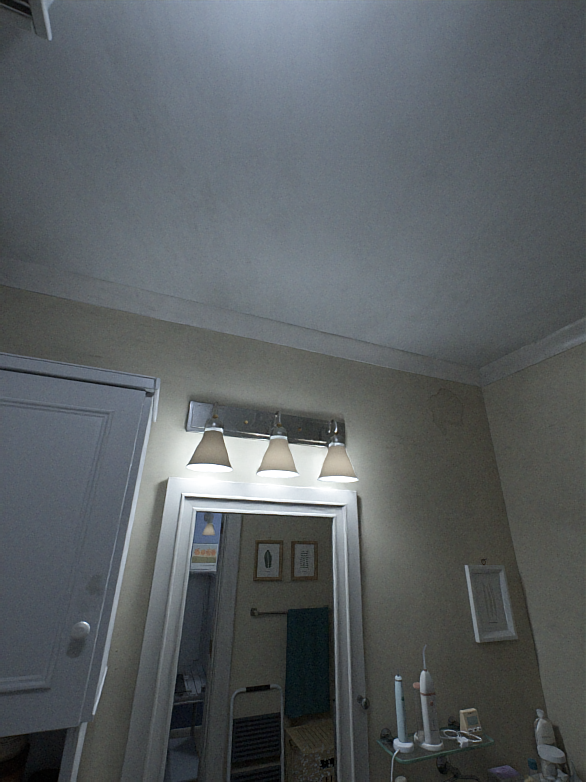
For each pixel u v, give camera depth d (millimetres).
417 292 1282
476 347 1635
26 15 551
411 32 625
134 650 970
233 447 1273
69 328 1215
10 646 665
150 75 693
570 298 1292
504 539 1568
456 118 751
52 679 673
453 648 1303
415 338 1575
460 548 1468
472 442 1707
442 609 1342
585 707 1240
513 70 672
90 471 816
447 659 1280
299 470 1334
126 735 904
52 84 711
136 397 916
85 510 783
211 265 1178
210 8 603
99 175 890
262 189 915
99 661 721
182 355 1329
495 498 1634
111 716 907
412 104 728
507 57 654
